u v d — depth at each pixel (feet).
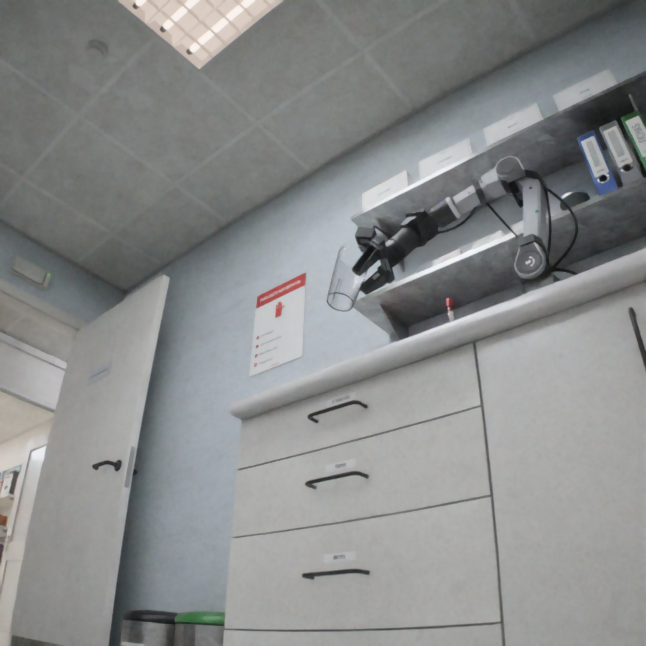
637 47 5.708
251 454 4.202
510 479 2.818
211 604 6.414
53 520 8.161
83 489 7.896
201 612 5.214
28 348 13.947
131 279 11.550
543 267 3.539
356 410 3.715
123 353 8.823
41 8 6.362
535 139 5.442
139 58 7.128
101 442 8.098
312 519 3.558
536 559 2.545
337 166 8.620
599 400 2.677
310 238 8.252
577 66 6.215
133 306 9.323
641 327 2.677
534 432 2.842
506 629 2.480
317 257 7.942
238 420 7.550
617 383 2.649
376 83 7.483
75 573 7.127
